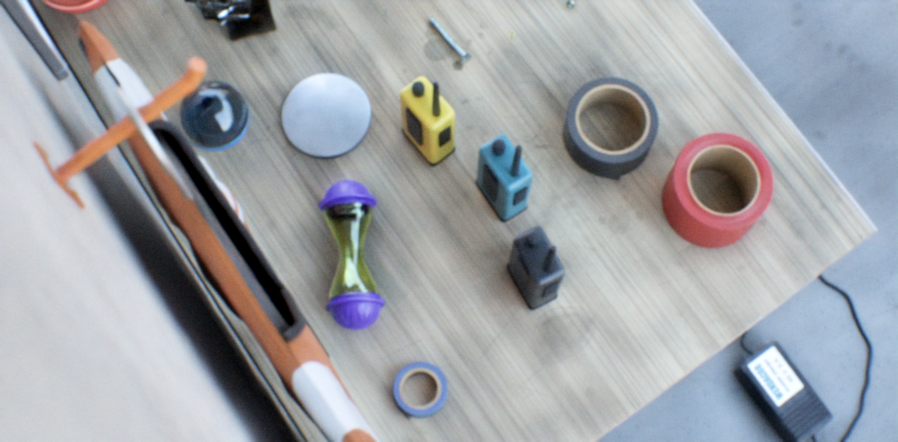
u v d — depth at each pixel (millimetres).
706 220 1221
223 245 641
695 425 2080
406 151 1323
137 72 1353
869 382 2096
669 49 1363
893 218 2200
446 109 1215
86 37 709
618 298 1271
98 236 534
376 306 1222
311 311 1266
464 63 1352
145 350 442
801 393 2037
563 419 1231
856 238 1292
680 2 1382
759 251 1288
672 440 2071
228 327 1216
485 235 1293
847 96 2277
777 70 2294
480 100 1342
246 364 1093
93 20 1374
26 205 374
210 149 1283
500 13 1376
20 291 278
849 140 2249
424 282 1276
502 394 1239
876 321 2138
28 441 201
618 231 1295
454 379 1244
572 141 1279
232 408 648
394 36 1367
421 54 1360
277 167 1317
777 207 1304
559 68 1355
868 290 2156
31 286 296
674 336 1258
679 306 1269
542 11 1377
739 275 1279
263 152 1322
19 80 623
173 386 455
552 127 1332
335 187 1254
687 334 1259
